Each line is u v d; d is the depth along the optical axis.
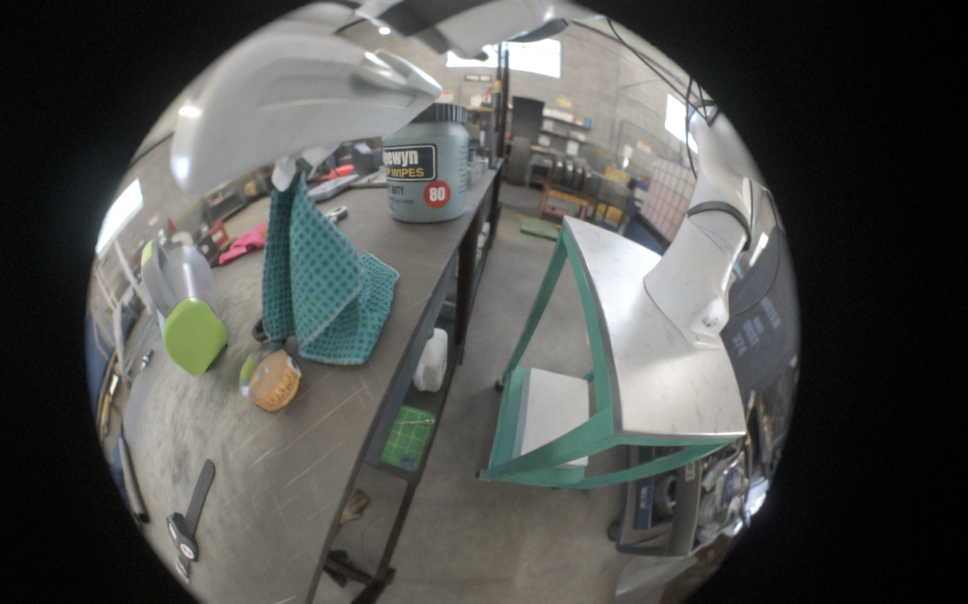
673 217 1.206
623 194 1.697
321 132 0.076
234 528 0.077
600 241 0.329
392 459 0.715
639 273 0.272
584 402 0.662
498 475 0.514
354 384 0.177
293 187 0.123
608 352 0.184
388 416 0.370
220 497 0.091
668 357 0.167
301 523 0.101
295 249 0.134
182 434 0.114
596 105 1.836
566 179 1.919
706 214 0.096
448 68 2.105
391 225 0.368
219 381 0.167
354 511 0.674
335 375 0.182
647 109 1.162
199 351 0.146
